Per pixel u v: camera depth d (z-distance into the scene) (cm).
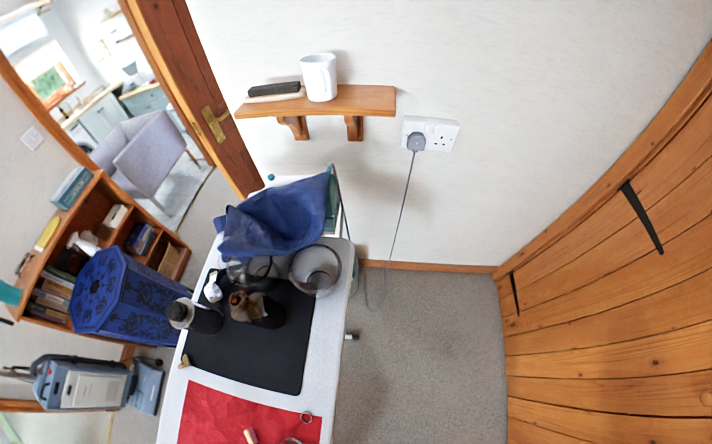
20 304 31.3
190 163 203.0
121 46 153.5
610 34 24.0
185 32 42.3
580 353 57.0
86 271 60.3
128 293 62.7
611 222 52.9
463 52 37.5
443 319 121.2
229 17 32.6
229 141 75.9
